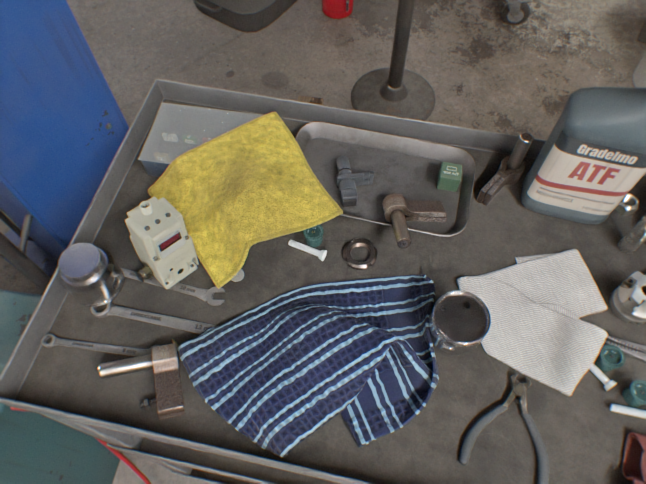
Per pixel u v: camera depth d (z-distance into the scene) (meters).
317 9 2.135
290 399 0.539
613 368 0.574
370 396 0.567
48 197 1.146
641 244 0.636
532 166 0.678
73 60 1.028
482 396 0.572
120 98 1.905
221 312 0.621
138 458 1.317
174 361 0.565
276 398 0.536
